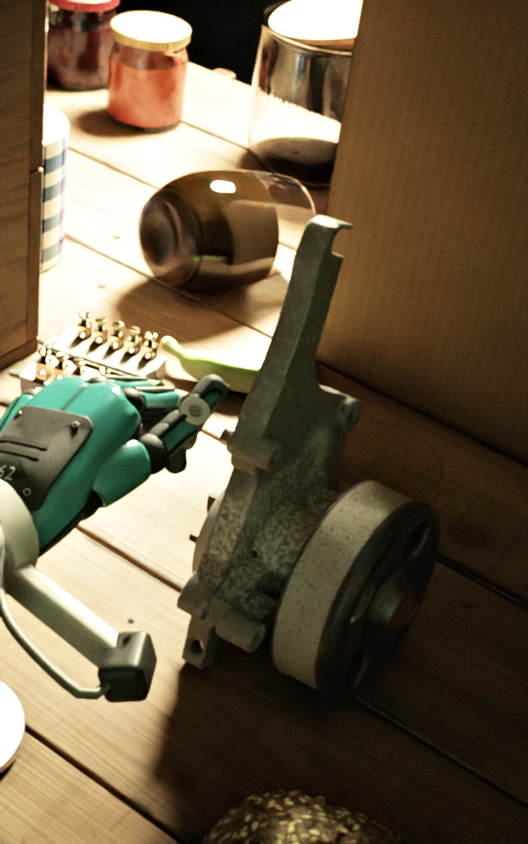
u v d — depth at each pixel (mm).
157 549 690
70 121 1112
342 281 811
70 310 870
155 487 731
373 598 585
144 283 909
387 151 750
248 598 591
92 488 440
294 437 600
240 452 573
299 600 567
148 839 545
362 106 748
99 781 569
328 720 609
